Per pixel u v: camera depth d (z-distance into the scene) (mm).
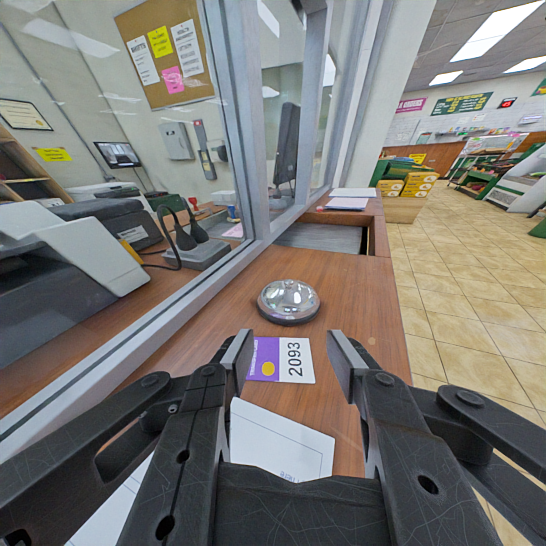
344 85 679
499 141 6558
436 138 7052
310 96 407
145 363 186
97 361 163
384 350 182
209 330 217
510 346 1013
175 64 1480
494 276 1539
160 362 186
